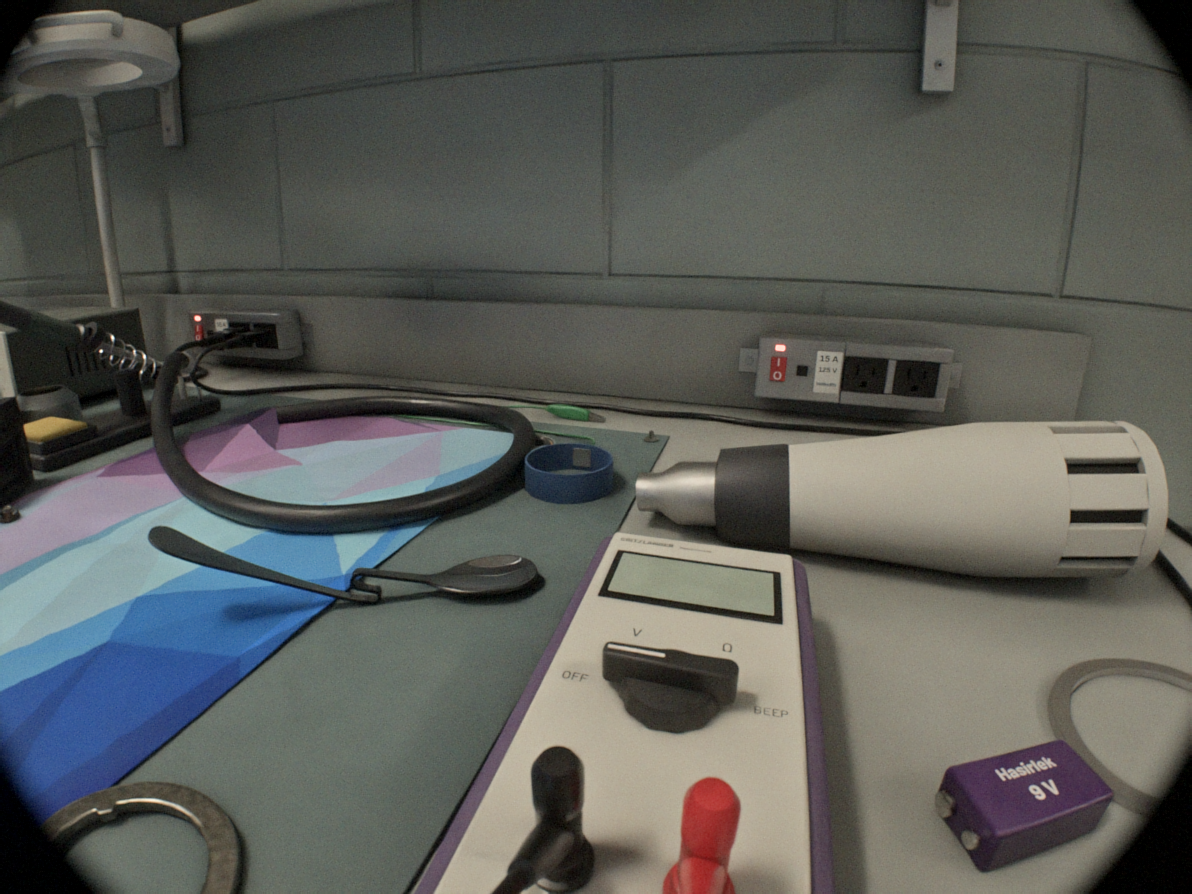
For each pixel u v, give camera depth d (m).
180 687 0.200
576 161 0.565
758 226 0.534
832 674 0.219
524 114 0.566
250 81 0.644
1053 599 0.259
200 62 0.656
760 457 0.298
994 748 0.180
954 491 0.254
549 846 0.096
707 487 0.306
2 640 0.211
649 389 0.584
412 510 0.323
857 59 0.469
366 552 0.297
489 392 0.614
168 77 0.422
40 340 0.503
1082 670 0.206
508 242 0.609
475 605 0.259
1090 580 0.272
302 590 0.264
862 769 0.176
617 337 0.579
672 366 0.571
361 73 0.602
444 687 0.210
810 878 0.109
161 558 0.284
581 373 0.601
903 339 0.502
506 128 0.575
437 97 0.586
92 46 0.323
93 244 0.798
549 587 0.272
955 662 0.222
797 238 0.527
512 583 0.268
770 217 0.528
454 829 0.123
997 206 0.469
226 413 0.532
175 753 0.173
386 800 0.164
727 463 0.301
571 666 0.170
